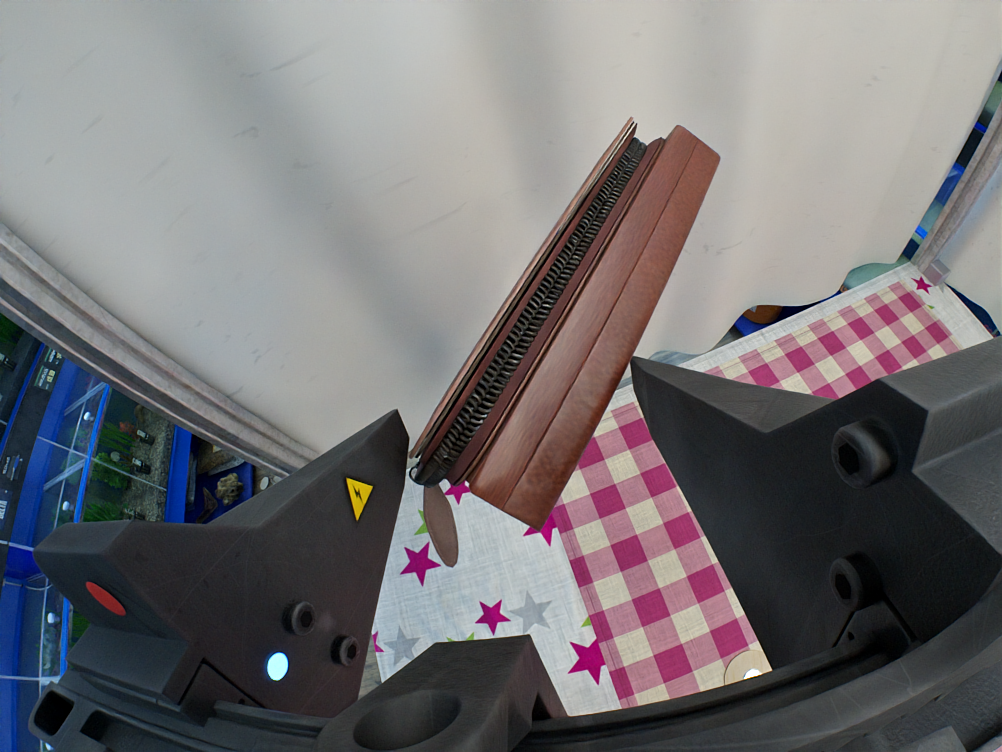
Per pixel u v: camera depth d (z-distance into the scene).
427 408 0.463
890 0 0.165
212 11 0.119
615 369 0.093
